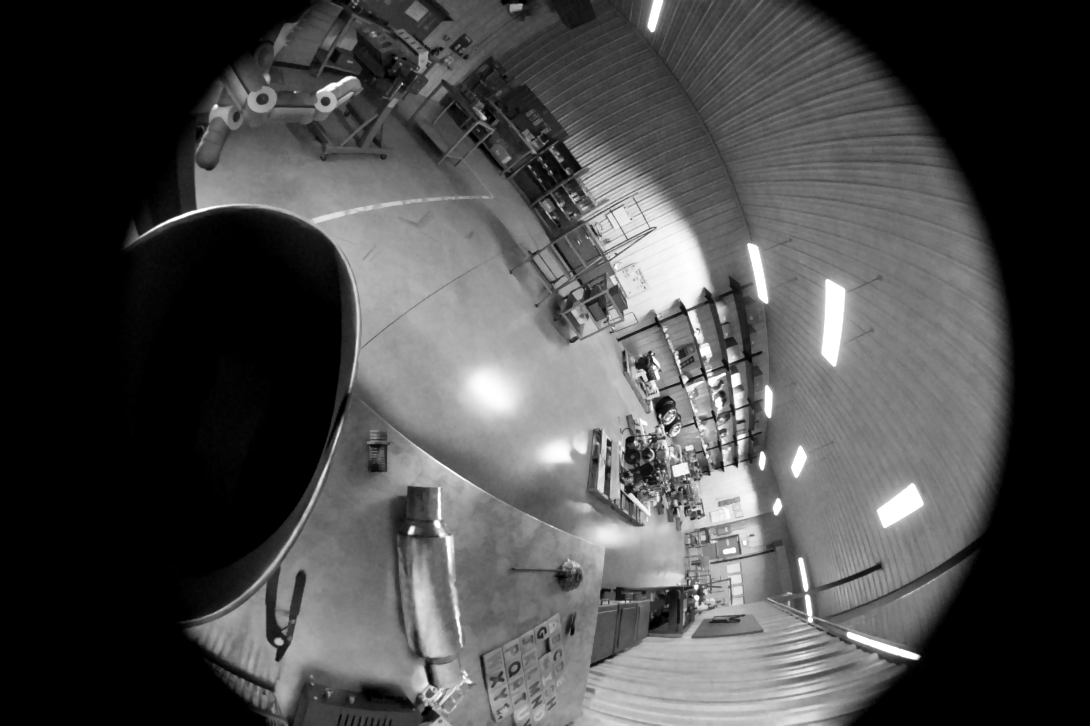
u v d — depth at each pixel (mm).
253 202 431
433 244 1749
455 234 2052
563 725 218
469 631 280
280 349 163
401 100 1666
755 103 1245
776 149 1597
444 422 1376
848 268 1559
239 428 109
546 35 1701
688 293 5396
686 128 2819
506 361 2119
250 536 60
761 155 1966
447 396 1464
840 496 2589
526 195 4477
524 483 1751
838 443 2759
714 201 3742
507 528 486
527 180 4228
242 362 120
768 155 1835
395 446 356
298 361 183
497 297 2336
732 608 2224
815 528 3656
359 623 157
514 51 2004
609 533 2511
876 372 1529
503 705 194
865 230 1002
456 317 1762
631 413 5019
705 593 2595
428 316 1523
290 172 603
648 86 2347
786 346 4458
